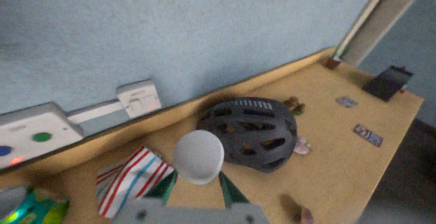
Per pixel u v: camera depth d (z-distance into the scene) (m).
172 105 0.490
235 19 0.415
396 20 1.671
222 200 0.366
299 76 0.815
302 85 0.755
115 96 0.358
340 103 0.673
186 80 0.455
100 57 0.290
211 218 0.104
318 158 0.470
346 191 0.406
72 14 0.233
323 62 0.965
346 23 0.893
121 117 0.406
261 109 0.362
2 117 0.254
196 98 0.517
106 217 0.324
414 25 1.629
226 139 0.384
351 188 0.413
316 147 0.498
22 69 0.240
